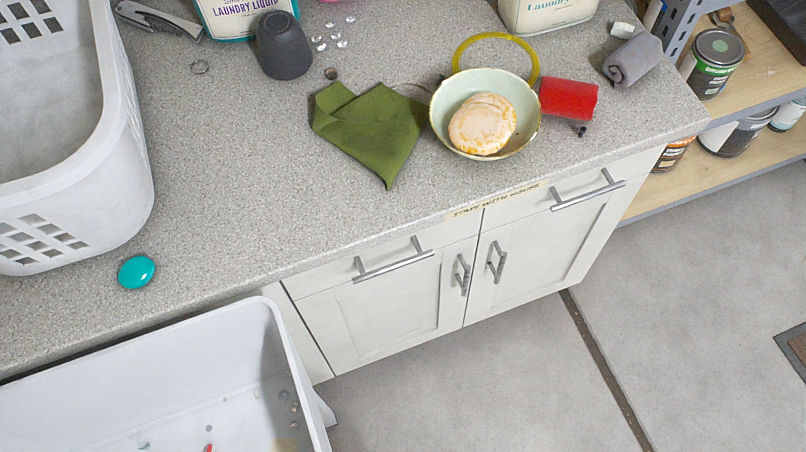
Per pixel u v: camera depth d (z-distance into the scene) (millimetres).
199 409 1091
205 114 970
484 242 1144
